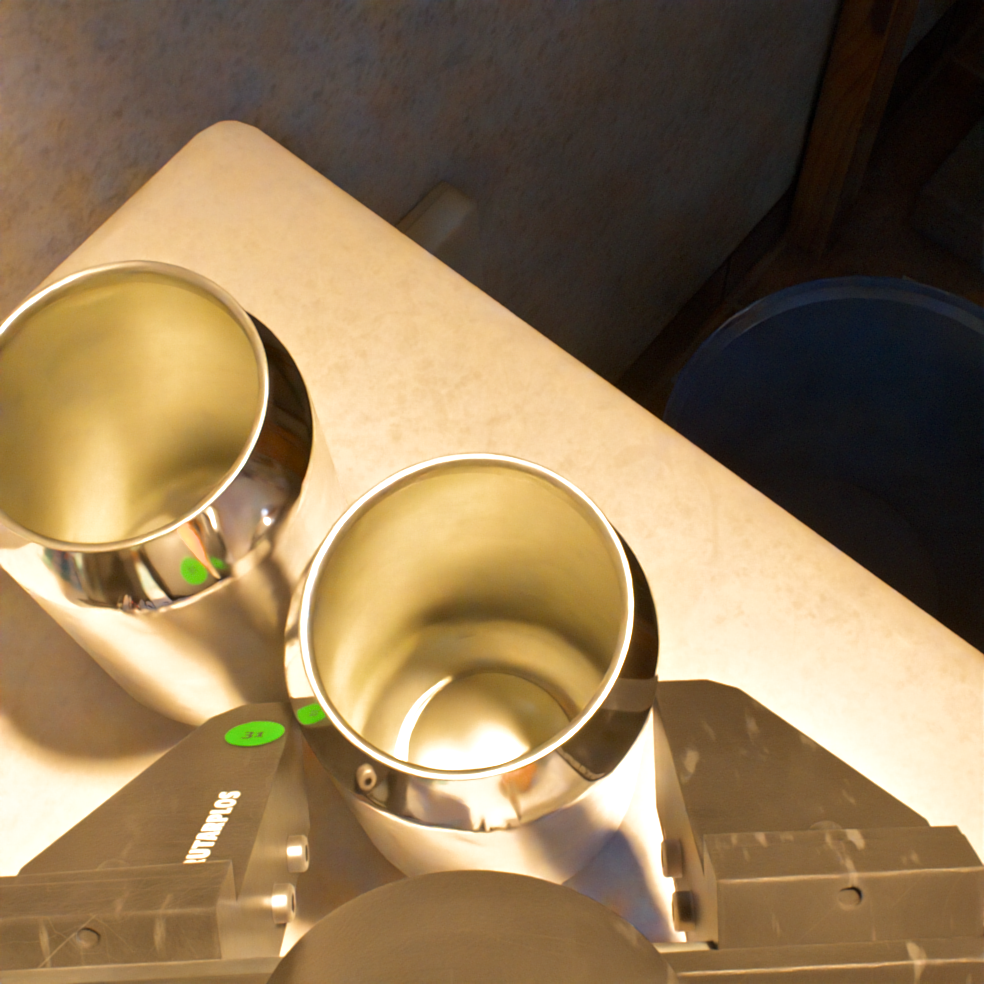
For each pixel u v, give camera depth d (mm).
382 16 626
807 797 234
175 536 268
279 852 252
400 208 747
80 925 200
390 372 400
